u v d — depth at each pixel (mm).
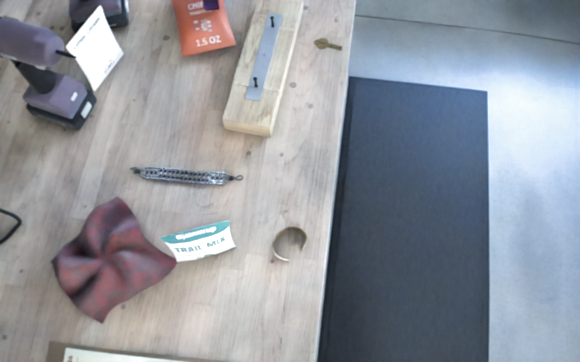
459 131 1949
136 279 816
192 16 1012
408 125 1963
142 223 886
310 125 956
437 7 2197
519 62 2082
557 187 1866
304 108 971
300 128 954
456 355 1635
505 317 1689
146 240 856
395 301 1705
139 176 921
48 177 922
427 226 1804
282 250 863
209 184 909
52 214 894
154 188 911
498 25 2157
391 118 1976
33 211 897
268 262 856
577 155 1916
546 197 1852
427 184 1867
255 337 809
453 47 2114
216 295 836
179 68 1010
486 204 1839
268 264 854
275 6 1019
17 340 809
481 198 1842
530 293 1718
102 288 813
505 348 1650
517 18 2172
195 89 991
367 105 2000
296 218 885
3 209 872
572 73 2061
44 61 761
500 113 1990
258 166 925
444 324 1674
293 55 1018
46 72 887
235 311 825
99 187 913
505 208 1838
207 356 799
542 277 1738
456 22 2165
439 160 1903
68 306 832
